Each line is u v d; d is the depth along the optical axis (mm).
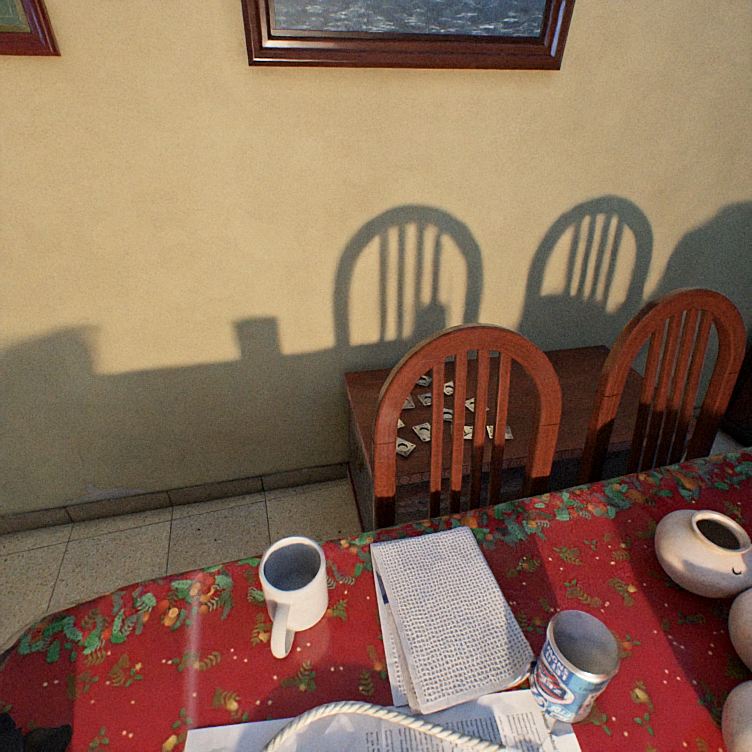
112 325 1254
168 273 1211
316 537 1565
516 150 1238
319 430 1636
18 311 1178
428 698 509
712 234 1545
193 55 970
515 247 1402
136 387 1376
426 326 1490
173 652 556
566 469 1253
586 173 1320
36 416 1355
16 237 1084
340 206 1215
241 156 1097
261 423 1559
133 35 931
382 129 1134
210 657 552
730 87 1275
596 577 645
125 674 535
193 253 1197
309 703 514
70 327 1231
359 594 620
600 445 884
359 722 499
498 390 732
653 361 842
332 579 637
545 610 605
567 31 1074
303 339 1414
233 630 579
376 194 1219
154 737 486
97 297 1204
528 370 719
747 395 1887
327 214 1219
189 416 1477
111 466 1517
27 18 873
